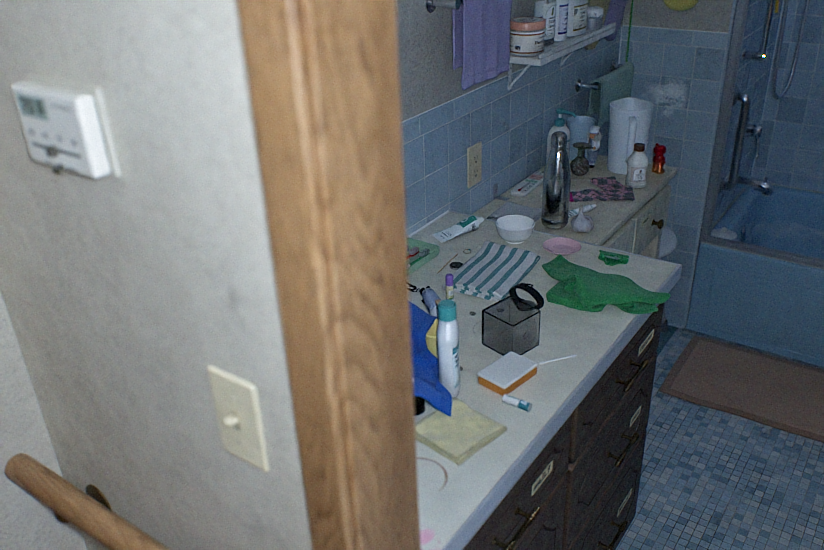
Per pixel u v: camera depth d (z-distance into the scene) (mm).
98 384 1000
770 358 2833
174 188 718
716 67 2580
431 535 1040
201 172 684
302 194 597
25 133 786
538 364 1388
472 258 1729
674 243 2725
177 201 724
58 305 972
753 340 2906
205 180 685
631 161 2213
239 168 651
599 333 1472
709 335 3001
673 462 2376
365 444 739
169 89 662
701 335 3003
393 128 650
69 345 1003
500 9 1848
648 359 1728
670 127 2755
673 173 2355
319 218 608
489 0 1795
